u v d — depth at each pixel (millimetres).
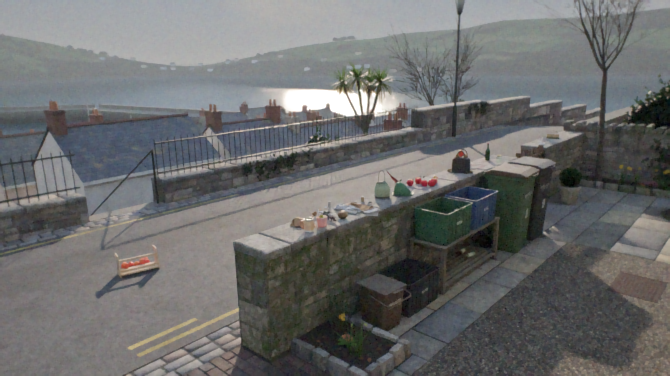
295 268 3970
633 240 6452
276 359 3964
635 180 8868
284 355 4021
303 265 4050
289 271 3922
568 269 5597
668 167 8697
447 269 5443
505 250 6131
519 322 4479
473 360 3921
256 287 3864
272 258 3742
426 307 4784
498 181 5963
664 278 5330
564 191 8053
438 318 4561
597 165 9179
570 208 7882
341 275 4457
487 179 6081
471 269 5453
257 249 3764
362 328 3899
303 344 3978
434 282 4836
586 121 9814
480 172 6277
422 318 4569
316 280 4205
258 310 3912
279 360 3953
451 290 5118
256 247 3798
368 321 4438
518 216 5920
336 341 4056
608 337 4216
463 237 5172
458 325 4437
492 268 5653
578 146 9433
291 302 4008
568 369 3788
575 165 9457
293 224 4289
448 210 5443
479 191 5834
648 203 8082
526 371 3772
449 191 5767
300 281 4045
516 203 5889
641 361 3874
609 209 7817
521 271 5554
